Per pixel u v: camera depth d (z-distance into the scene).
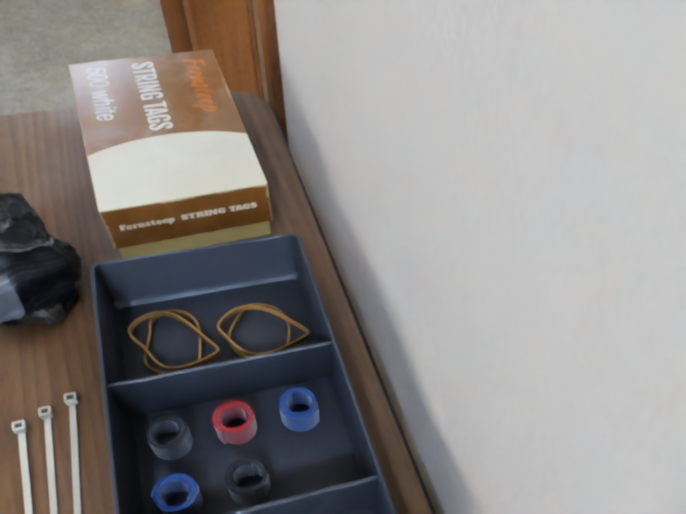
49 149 0.441
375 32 0.266
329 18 0.328
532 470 0.225
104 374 0.303
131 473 0.307
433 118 0.230
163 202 0.365
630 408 0.158
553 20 0.148
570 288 0.170
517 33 0.163
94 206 0.415
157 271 0.357
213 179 0.378
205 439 0.325
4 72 1.741
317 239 0.416
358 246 0.396
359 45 0.291
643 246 0.137
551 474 0.211
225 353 0.356
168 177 0.375
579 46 0.141
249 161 0.390
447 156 0.227
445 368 0.291
